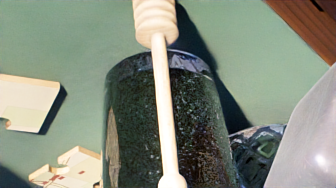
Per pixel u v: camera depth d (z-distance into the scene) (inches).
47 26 17.94
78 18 17.86
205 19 18.45
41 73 19.24
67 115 20.75
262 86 20.86
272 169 6.00
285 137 6.10
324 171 5.27
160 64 16.64
